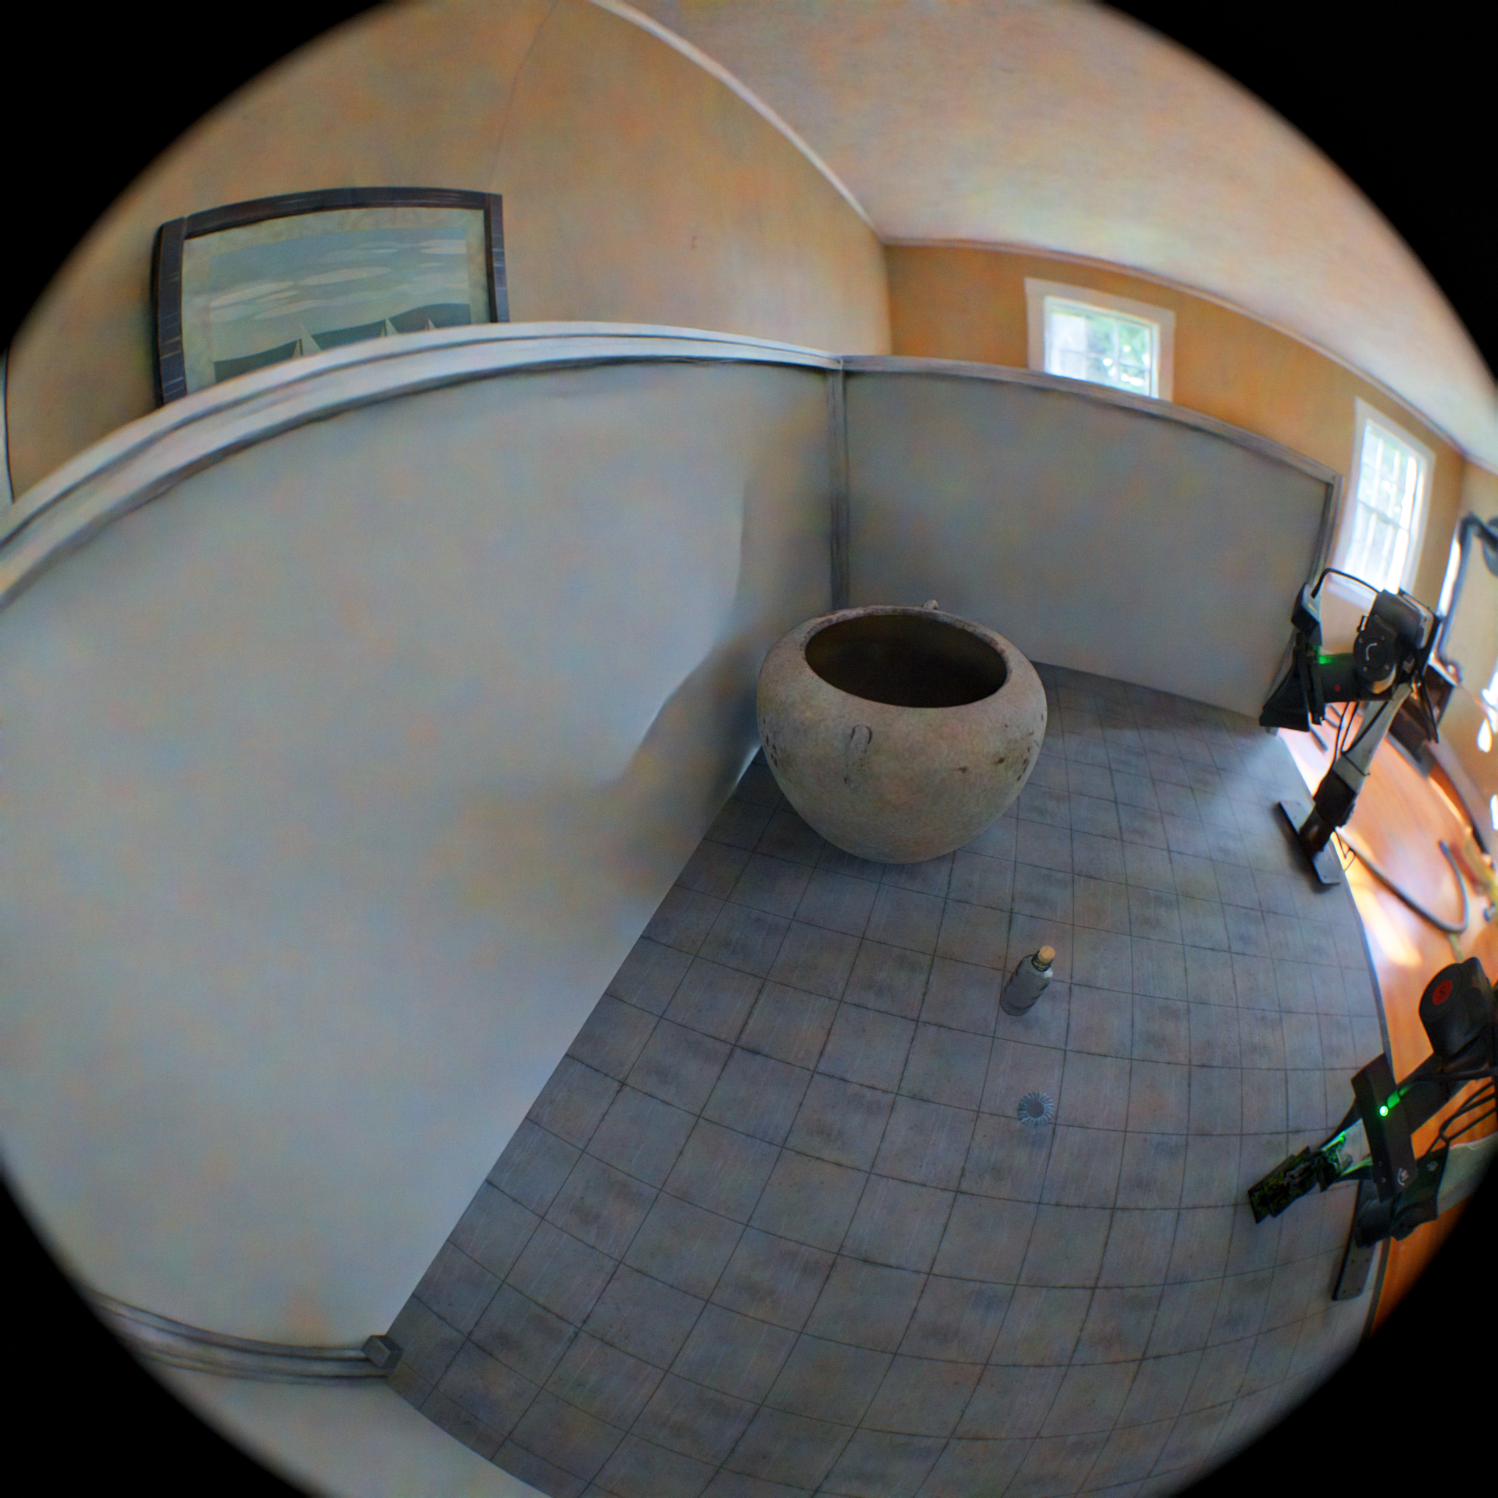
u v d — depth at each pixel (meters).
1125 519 0.767
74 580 0.076
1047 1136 0.373
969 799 0.486
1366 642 0.258
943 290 2.362
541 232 0.508
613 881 0.534
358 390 0.161
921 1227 0.331
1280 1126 0.275
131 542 0.100
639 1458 0.154
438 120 0.226
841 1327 0.265
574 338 0.278
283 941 0.209
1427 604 1.443
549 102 0.328
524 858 0.402
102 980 0.099
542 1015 0.450
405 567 0.251
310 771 0.221
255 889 0.193
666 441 0.451
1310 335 1.065
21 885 0.059
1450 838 1.030
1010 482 0.834
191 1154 0.122
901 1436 0.162
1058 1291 0.246
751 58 0.467
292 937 0.215
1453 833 1.037
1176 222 0.831
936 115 0.693
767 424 0.642
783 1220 0.353
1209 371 1.824
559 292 0.604
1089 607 0.907
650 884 0.610
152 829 0.135
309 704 0.214
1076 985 0.492
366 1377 0.149
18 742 0.060
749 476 0.629
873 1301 0.282
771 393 0.630
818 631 0.633
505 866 0.382
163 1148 0.105
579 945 0.493
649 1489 0.123
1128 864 0.607
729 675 0.701
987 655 0.658
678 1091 0.460
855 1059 0.473
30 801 0.068
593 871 0.497
